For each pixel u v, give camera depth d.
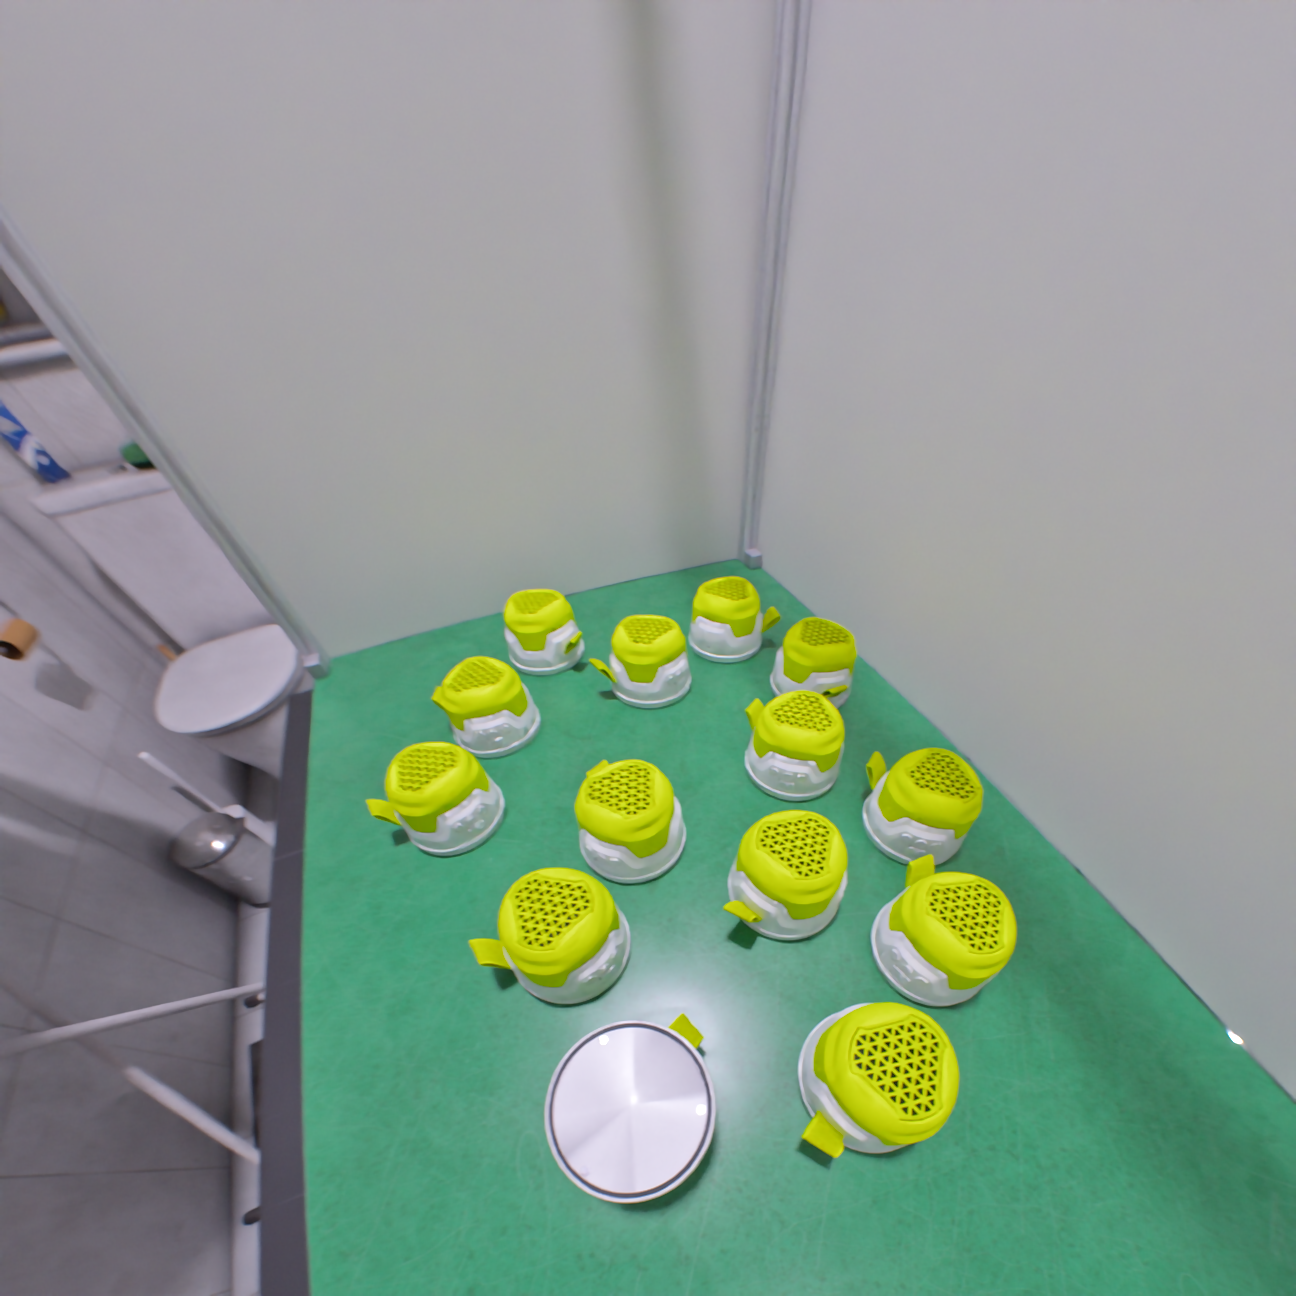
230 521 0.361
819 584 0.490
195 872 1.058
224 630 1.174
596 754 0.399
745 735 0.410
